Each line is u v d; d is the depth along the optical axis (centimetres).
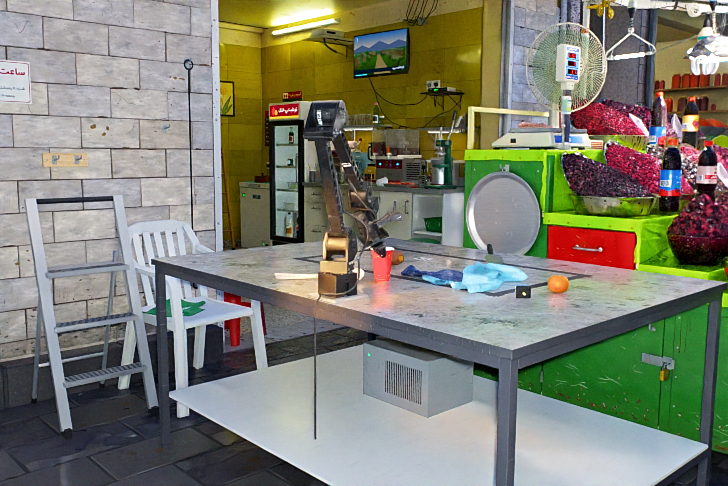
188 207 402.1
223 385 299.3
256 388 295.8
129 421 318.2
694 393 270.4
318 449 235.3
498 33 599.5
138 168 379.5
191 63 394.7
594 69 362.7
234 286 236.2
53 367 301.2
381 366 280.1
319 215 749.9
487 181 332.4
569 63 317.0
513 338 162.6
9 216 337.4
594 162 312.4
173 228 378.0
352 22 774.0
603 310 192.2
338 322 198.2
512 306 196.6
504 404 157.1
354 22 771.7
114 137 368.6
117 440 297.2
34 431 306.5
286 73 870.1
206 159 406.9
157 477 263.6
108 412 329.2
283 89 877.3
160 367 285.0
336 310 196.9
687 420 273.3
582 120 385.4
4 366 335.0
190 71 394.9
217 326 413.6
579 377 306.8
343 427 254.3
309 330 482.3
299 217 775.5
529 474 217.8
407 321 178.5
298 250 306.7
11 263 340.3
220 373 387.9
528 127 333.6
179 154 395.0
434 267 263.0
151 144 383.0
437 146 633.9
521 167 320.5
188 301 372.7
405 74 721.5
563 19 650.6
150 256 364.3
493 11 601.5
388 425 256.4
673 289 222.6
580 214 303.3
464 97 667.2
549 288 217.3
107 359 365.2
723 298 259.3
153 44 378.5
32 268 347.1
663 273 275.2
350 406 275.4
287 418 262.6
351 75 782.3
